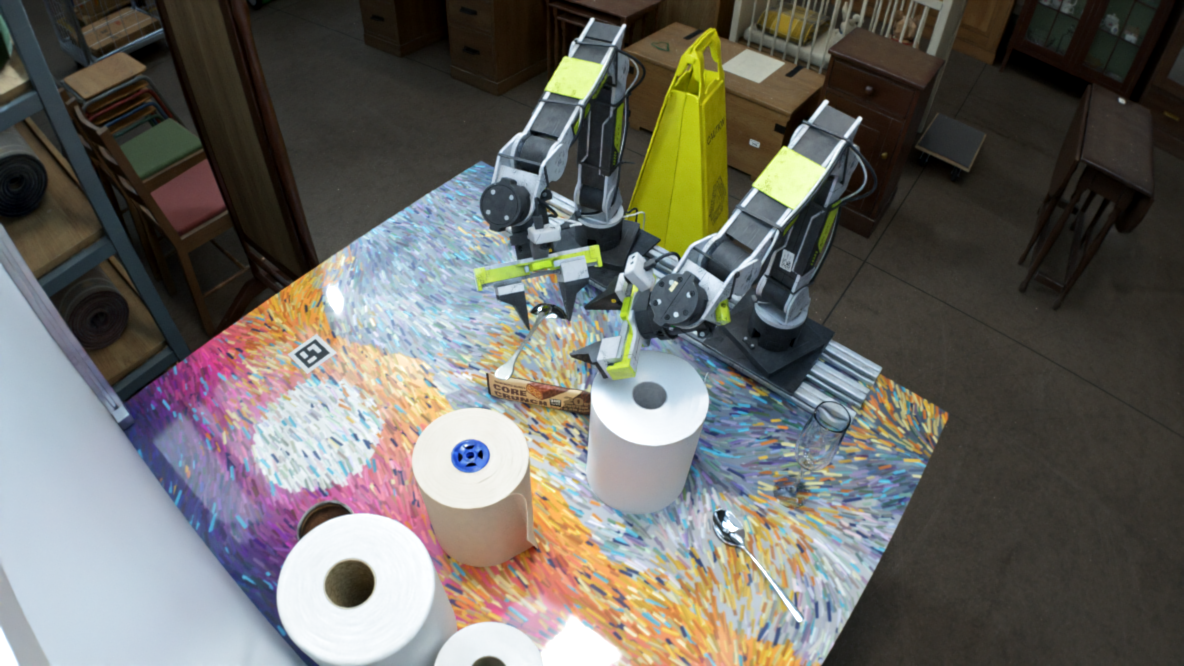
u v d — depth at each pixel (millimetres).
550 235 892
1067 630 1624
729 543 965
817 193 872
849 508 1013
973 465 2035
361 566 758
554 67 3818
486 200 906
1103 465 2012
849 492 1032
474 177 1590
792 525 994
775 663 847
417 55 3932
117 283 1818
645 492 956
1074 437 2099
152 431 1077
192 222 2106
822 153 858
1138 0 3259
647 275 856
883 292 2590
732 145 3027
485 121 3388
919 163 3215
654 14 3606
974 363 2339
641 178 2318
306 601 704
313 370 1184
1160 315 2539
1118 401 2206
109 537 301
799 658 851
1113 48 3534
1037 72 4248
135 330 1692
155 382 1151
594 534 985
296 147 3231
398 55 3908
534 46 3600
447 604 812
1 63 1117
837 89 2515
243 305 2355
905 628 1673
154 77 3866
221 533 956
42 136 1642
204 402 1125
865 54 2415
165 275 2432
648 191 2345
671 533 987
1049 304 2568
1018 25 3895
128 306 1754
